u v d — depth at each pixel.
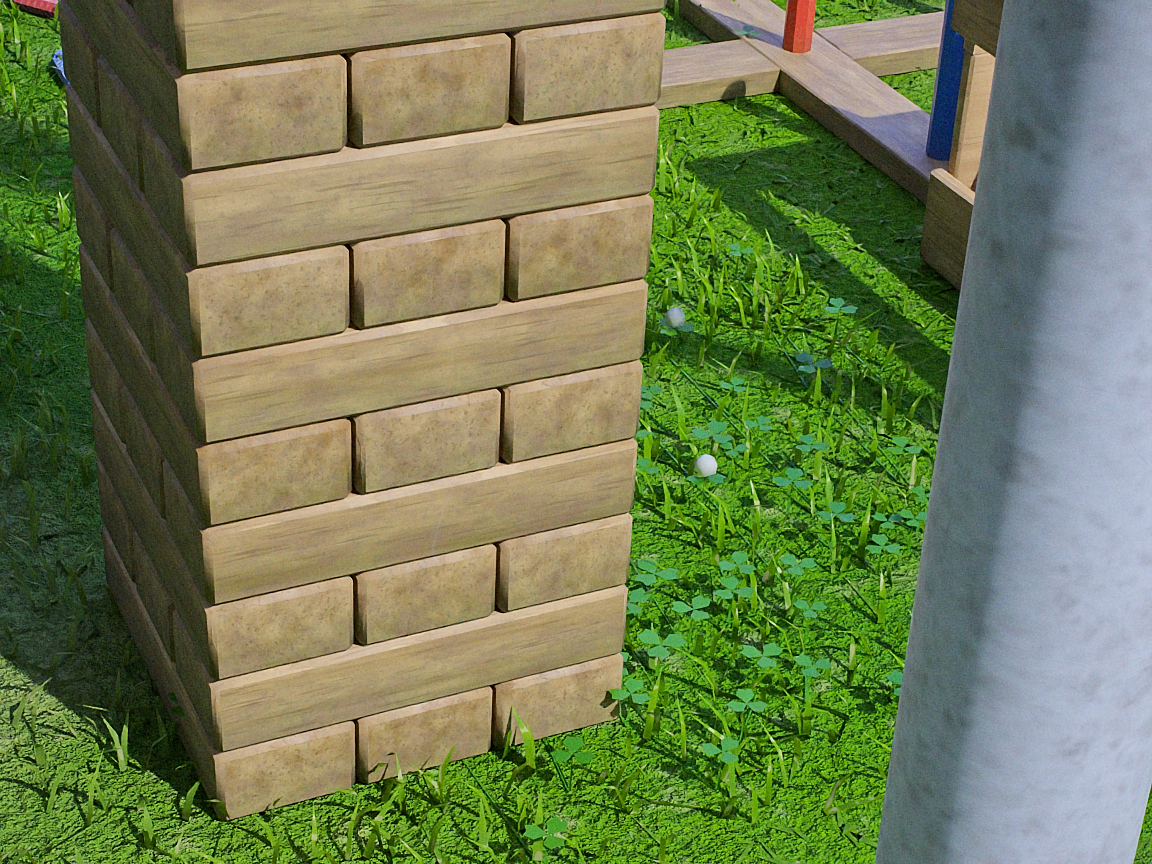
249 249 0.818
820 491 1.196
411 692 0.960
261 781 0.949
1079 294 0.363
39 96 1.591
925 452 1.232
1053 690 0.402
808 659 1.033
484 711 0.984
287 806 0.965
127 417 0.968
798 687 1.050
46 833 0.945
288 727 0.941
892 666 1.068
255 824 0.955
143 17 0.803
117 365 0.967
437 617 0.945
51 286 1.353
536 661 0.982
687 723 1.025
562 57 0.834
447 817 0.964
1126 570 0.389
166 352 0.873
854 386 1.265
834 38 1.696
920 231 1.467
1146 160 0.348
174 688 0.987
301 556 0.898
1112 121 0.346
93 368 1.019
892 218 1.482
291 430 0.869
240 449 0.860
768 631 1.084
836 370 1.305
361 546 0.909
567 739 0.975
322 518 0.893
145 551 0.994
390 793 0.975
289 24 0.780
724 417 1.256
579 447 0.932
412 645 0.947
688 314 1.357
